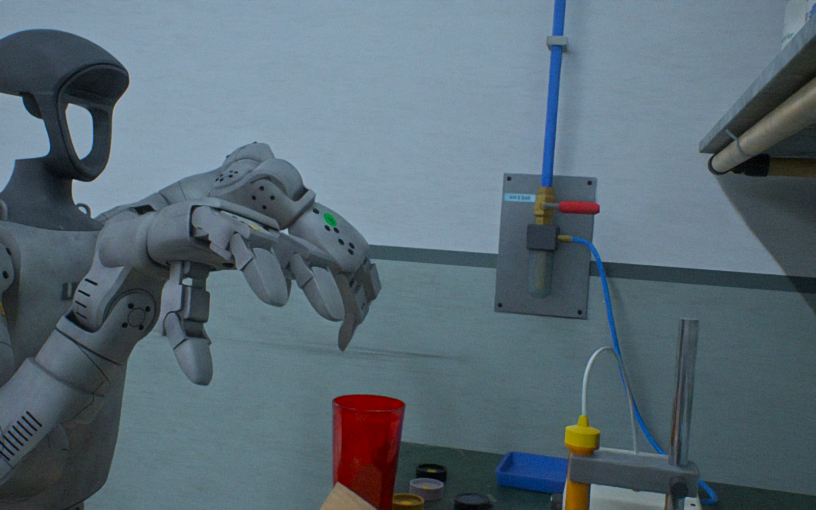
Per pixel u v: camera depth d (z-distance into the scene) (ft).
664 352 4.525
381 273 4.874
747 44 4.369
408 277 4.838
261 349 5.067
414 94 4.789
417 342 4.840
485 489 4.013
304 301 4.991
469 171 4.733
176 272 2.102
